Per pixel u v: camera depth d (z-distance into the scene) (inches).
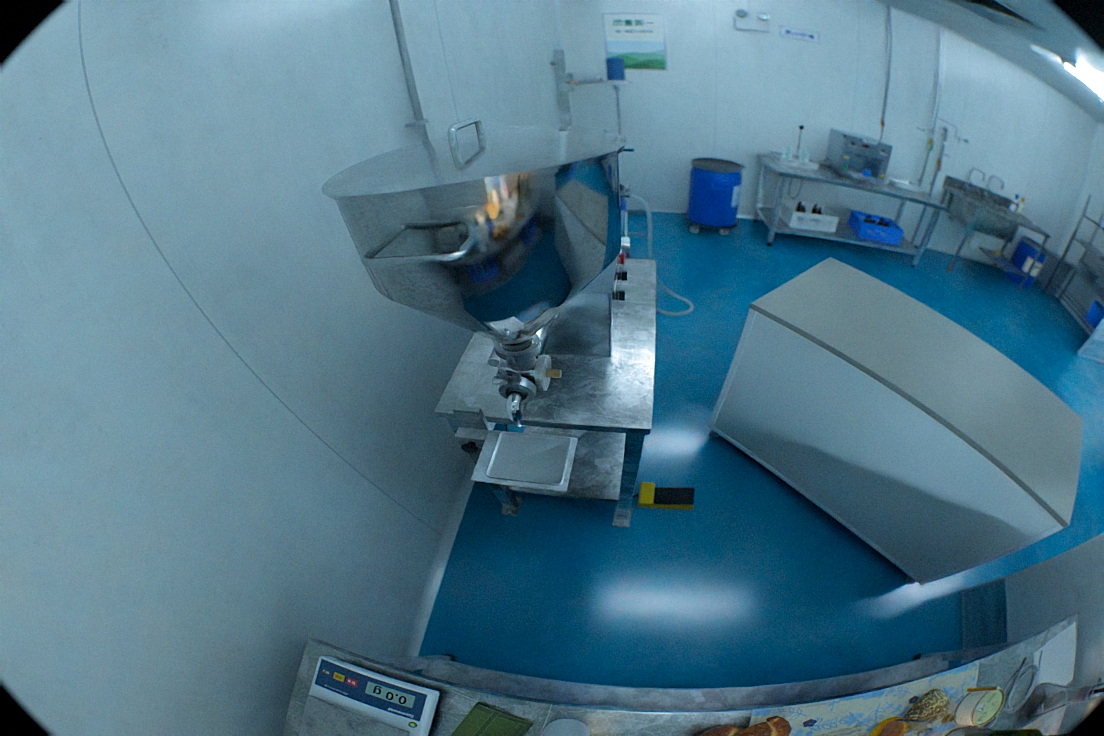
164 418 16.53
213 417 20.31
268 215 22.27
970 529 28.45
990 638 23.49
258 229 21.78
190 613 15.01
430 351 50.02
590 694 32.85
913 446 32.98
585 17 76.21
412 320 44.92
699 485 59.89
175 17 6.17
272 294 24.54
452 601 48.76
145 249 13.76
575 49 87.24
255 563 22.27
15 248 5.75
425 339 48.44
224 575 19.08
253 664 18.26
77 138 6.44
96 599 8.72
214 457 20.22
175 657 11.97
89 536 10.01
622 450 58.19
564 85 87.69
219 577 18.59
